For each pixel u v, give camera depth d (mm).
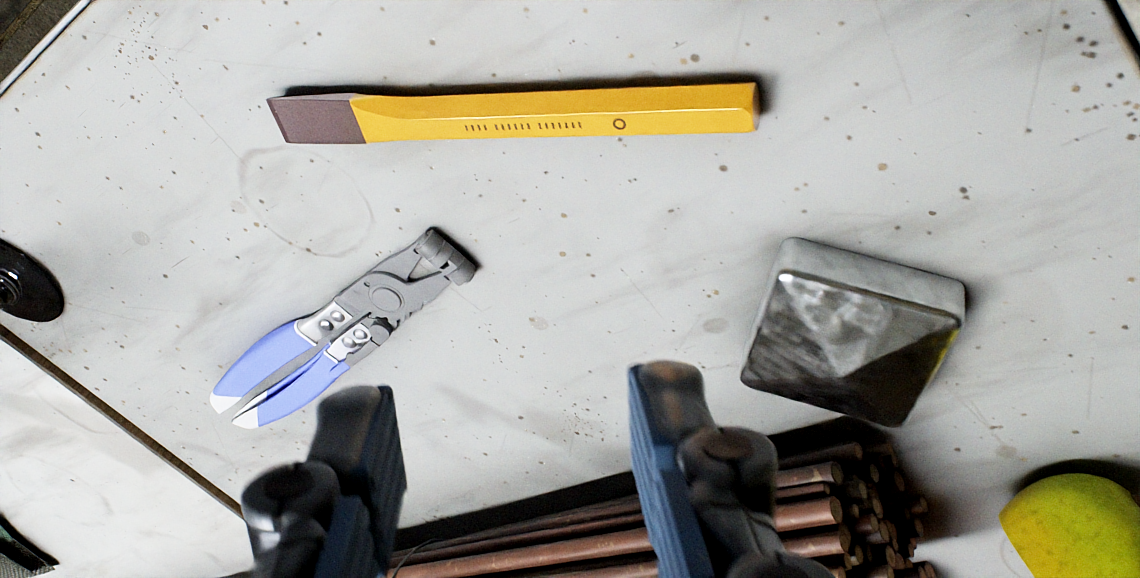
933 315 396
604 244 445
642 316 470
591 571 505
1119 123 345
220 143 465
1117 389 425
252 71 430
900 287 401
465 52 395
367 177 455
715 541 145
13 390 663
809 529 448
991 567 530
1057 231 380
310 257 503
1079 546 426
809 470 453
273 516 154
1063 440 454
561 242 451
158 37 431
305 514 154
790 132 381
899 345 405
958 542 523
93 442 683
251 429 630
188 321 568
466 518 635
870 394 425
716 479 155
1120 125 345
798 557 137
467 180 441
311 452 171
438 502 631
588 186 425
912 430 475
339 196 468
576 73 388
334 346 534
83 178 508
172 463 678
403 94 418
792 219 409
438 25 390
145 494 716
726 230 422
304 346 535
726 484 155
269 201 483
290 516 154
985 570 533
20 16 1759
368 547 158
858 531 448
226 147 466
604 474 563
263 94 438
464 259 468
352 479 165
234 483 683
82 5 430
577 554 516
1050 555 429
